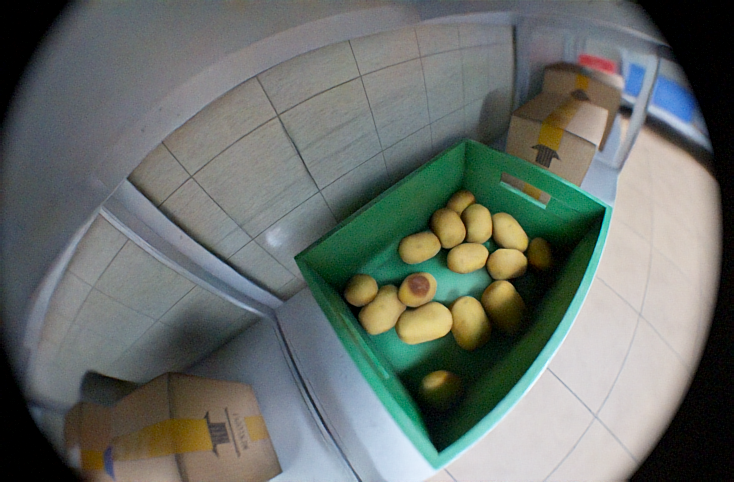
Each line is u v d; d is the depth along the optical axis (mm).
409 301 277
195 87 146
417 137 400
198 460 116
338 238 296
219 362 377
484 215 335
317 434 242
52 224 54
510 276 277
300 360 340
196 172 219
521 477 135
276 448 232
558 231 252
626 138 237
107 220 162
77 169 71
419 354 278
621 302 227
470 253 311
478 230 331
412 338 260
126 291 219
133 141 133
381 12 185
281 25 131
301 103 247
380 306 300
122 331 236
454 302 283
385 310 294
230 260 323
